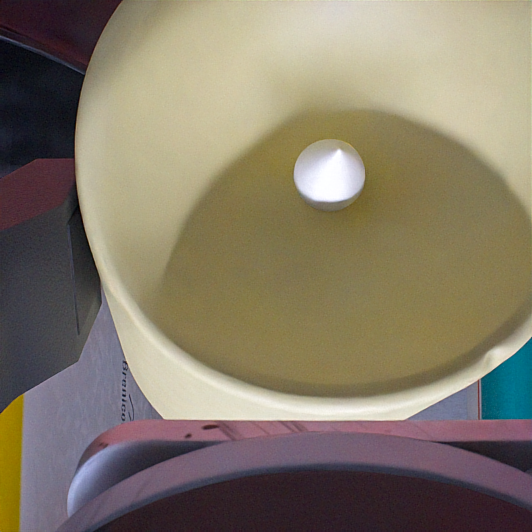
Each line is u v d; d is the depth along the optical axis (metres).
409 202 0.185
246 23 0.179
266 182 0.185
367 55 0.185
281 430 0.086
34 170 0.175
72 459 1.329
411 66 0.183
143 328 0.166
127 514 0.077
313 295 0.178
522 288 0.166
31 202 0.163
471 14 0.173
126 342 0.208
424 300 0.175
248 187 0.184
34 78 0.752
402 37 0.181
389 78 0.185
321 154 0.172
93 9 0.546
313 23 0.183
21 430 1.203
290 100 0.187
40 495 1.226
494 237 0.176
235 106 0.183
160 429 0.087
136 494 0.078
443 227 0.182
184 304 0.171
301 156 0.178
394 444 0.078
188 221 0.178
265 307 0.176
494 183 0.178
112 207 0.168
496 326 0.163
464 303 0.171
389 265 0.181
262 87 0.185
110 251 0.167
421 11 0.178
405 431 0.086
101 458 0.086
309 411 0.159
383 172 0.187
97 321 1.445
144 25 0.167
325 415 0.159
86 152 0.165
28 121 0.752
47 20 0.520
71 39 0.529
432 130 0.184
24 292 0.159
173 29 0.171
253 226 0.183
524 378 1.132
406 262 0.181
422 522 0.070
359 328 0.172
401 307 0.175
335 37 0.184
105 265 0.167
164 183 0.176
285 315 0.175
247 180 0.184
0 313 0.156
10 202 0.163
